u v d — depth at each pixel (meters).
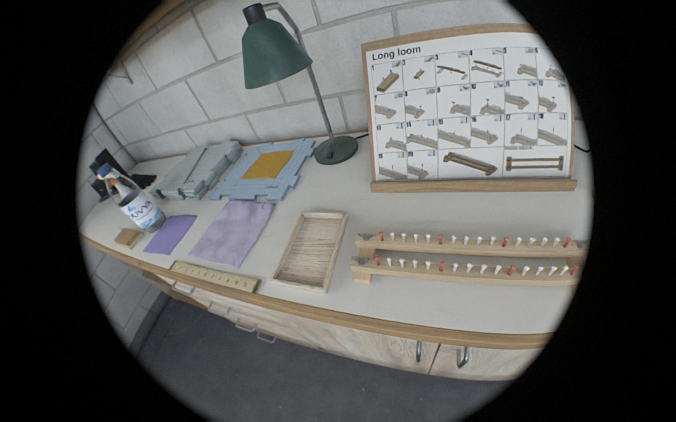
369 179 0.594
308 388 0.982
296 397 0.962
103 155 0.988
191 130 1.031
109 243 0.748
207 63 0.756
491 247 0.343
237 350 1.196
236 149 0.916
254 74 0.394
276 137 0.929
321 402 0.925
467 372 0.643
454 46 0.414
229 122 0.936
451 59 0.424
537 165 0.420
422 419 0.774
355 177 0.616
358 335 0.545
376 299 0.371
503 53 0.385
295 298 0.411
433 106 0.464
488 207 0.433
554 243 0.302
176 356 1.237
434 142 0.485
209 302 0.880
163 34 0.700
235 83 0.792
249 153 0.890
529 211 0.397
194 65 0.773
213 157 0.877
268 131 0.917
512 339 0.269
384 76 0.481
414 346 0.497
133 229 0.763
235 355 1.177
